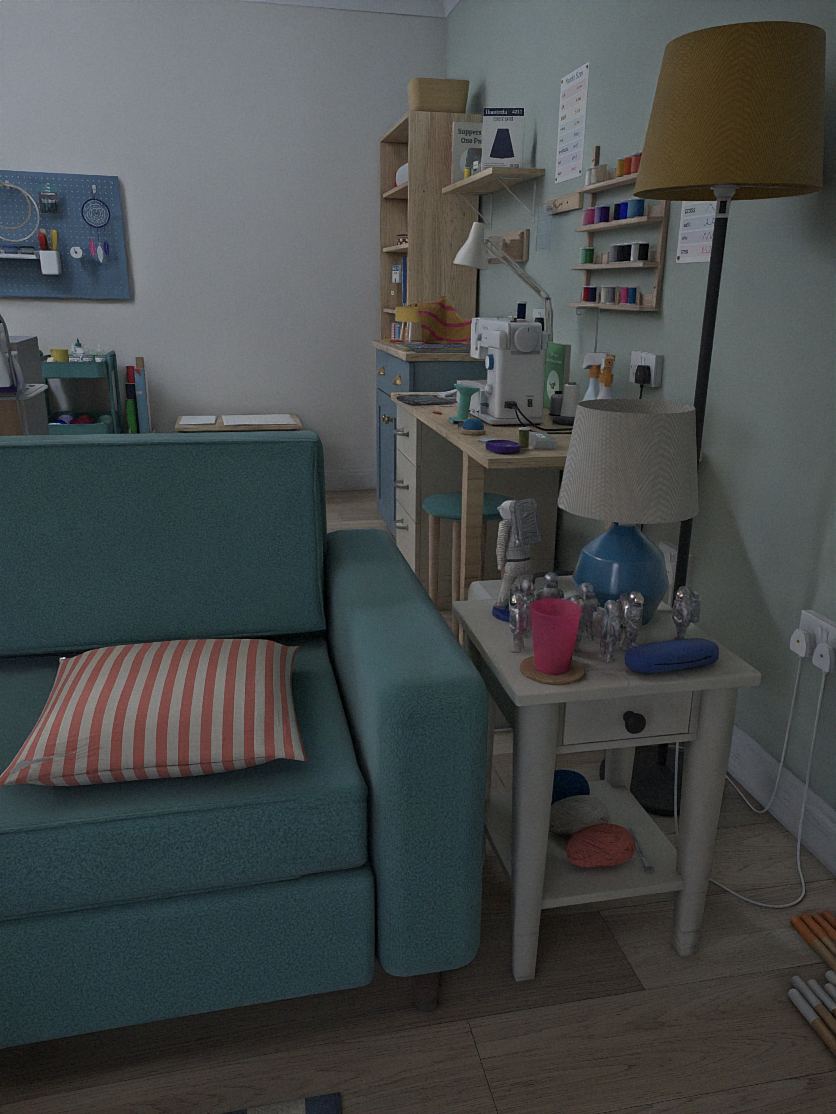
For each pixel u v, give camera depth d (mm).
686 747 1439
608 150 2607
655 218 2267
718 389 2080
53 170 4160
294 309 4572
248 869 1214
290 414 4692
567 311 2975
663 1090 1277
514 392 2432
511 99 3439
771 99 1485
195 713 1235
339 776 1250
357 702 1378
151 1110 1238
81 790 1216
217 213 4361
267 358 4616
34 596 1566
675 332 2266
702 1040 1361
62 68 4052
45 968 1182
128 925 1190
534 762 1331
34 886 1146
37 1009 1198
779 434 1859
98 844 1151
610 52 2568
